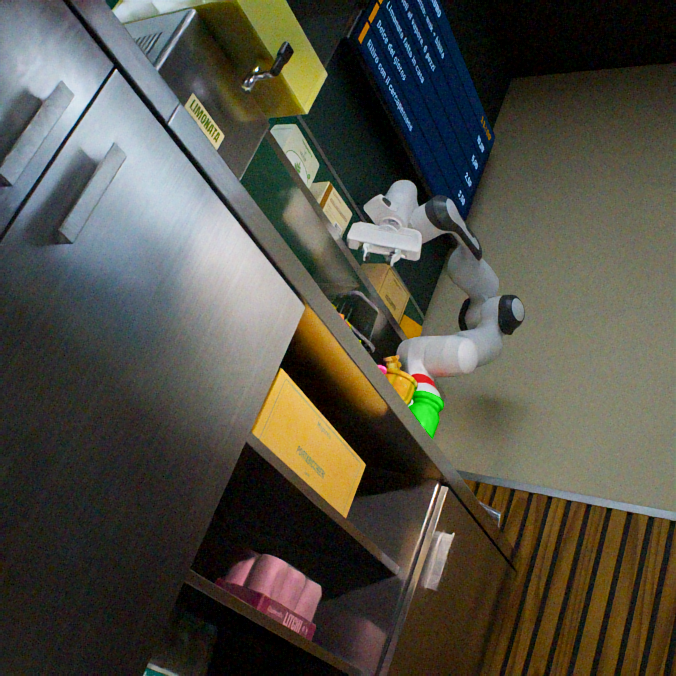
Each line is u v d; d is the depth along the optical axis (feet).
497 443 8.130
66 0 2.808
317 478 5.007
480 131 9.830
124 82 3.052
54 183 2.826
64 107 2.707
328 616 5.661
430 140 8.746
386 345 7.923
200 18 4.227
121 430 3.184
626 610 6.637
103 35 2.936
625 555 6.894
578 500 7.374
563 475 7.602
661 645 6.356
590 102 10.219
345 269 6.938
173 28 4.138
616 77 10.252
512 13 10.265
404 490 5.947
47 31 2.741
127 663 3.297
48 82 2.766
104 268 3.049
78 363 2.981
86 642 3.104
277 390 4.551
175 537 3.489
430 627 5.780
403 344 7.164
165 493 3.419
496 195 10.082
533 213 9.623
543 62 10.756
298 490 4.541
